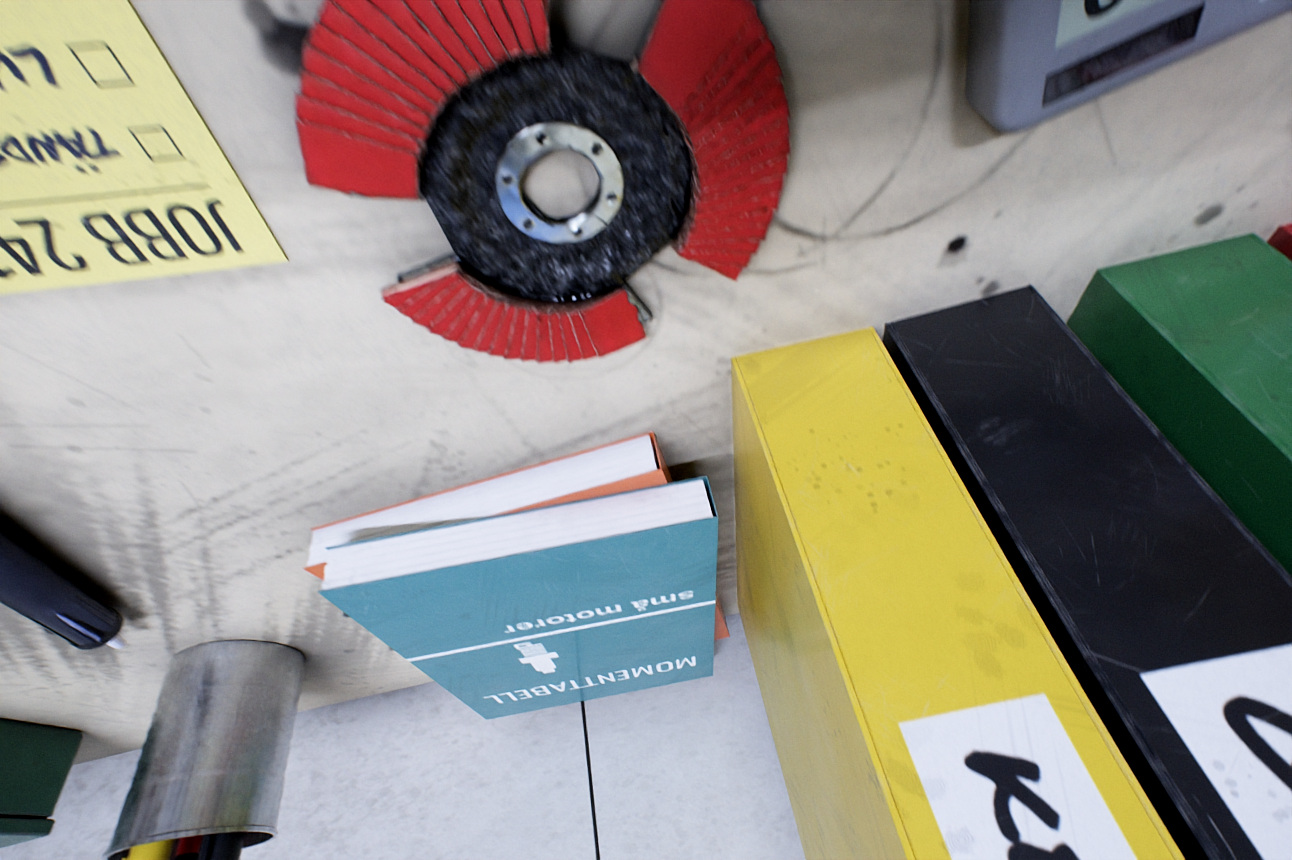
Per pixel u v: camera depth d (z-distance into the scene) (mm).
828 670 183
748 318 225
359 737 485
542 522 262
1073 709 154
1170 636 159
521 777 447
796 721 275
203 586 312
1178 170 204
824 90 163
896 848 149
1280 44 175
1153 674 155
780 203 189
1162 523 175
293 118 147
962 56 162
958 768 150
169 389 207
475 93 144
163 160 149
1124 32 145
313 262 178
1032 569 176
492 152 158
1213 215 222
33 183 149
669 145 161
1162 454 187
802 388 226
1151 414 224
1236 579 164
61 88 135
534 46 132
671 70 143
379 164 149
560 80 145
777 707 338
